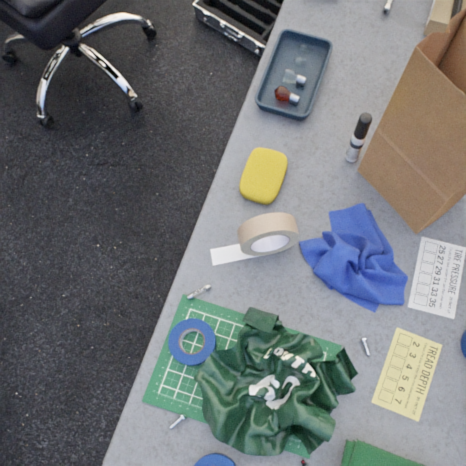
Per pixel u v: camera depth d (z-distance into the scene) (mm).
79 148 1543
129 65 1626
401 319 647
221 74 1618
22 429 1318
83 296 1416
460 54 511
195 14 1666
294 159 709
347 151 690
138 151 1541
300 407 549
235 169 704
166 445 604
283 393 609
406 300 654
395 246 674
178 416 613
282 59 750
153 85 1606
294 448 601
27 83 1605
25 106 1582
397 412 615
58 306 1408
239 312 646
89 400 1339
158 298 1416
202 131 1561
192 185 1511
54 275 1432
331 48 734
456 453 603
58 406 1334
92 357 1370
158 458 600
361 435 608
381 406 618
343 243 627
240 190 678
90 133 1557
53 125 1564
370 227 660
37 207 1489
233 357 587
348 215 681
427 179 575
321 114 729
